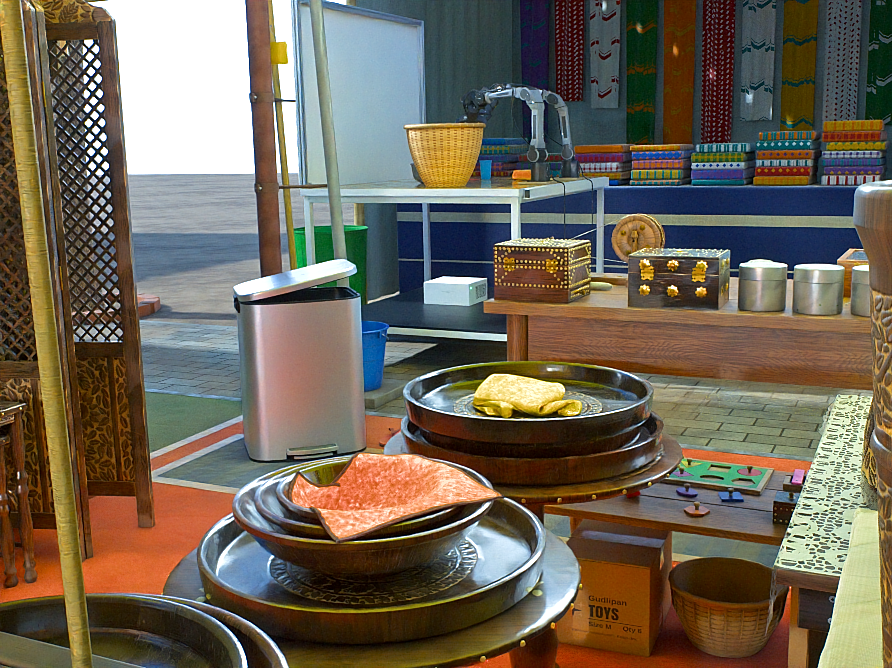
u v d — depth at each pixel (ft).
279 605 3.326
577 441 4.842
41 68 8.139
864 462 4.088
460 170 15.292
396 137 18.703
